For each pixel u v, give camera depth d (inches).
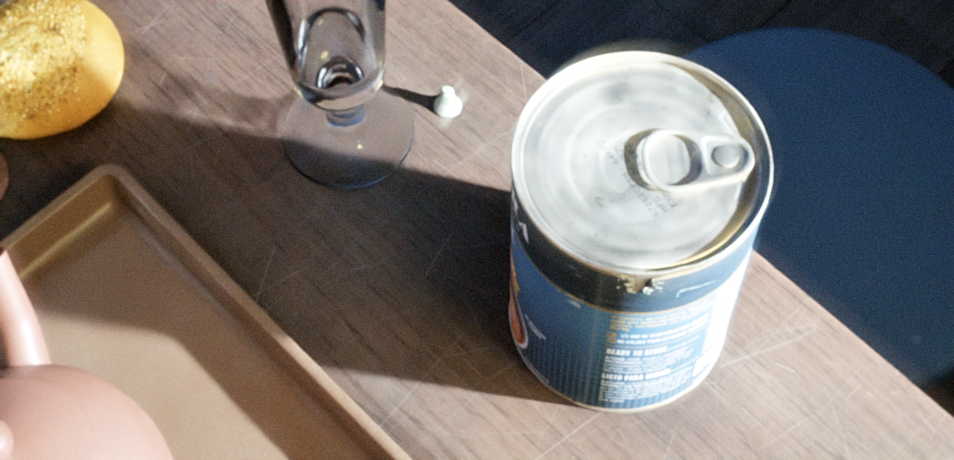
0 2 25.41
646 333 18.94
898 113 37.95
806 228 36.23
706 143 18.50
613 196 18.17
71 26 23.42
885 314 34.92
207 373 21.50
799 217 36.40
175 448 20.89
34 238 22.12
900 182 36.89
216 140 23.81
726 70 38.62
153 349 21.71
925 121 37.80
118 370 21.53
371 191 23.29
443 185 23.33
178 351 21.69
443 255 22.68
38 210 23.15
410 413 21.34
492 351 21.84
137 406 19.15
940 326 34.69
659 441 21.08
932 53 60.90
